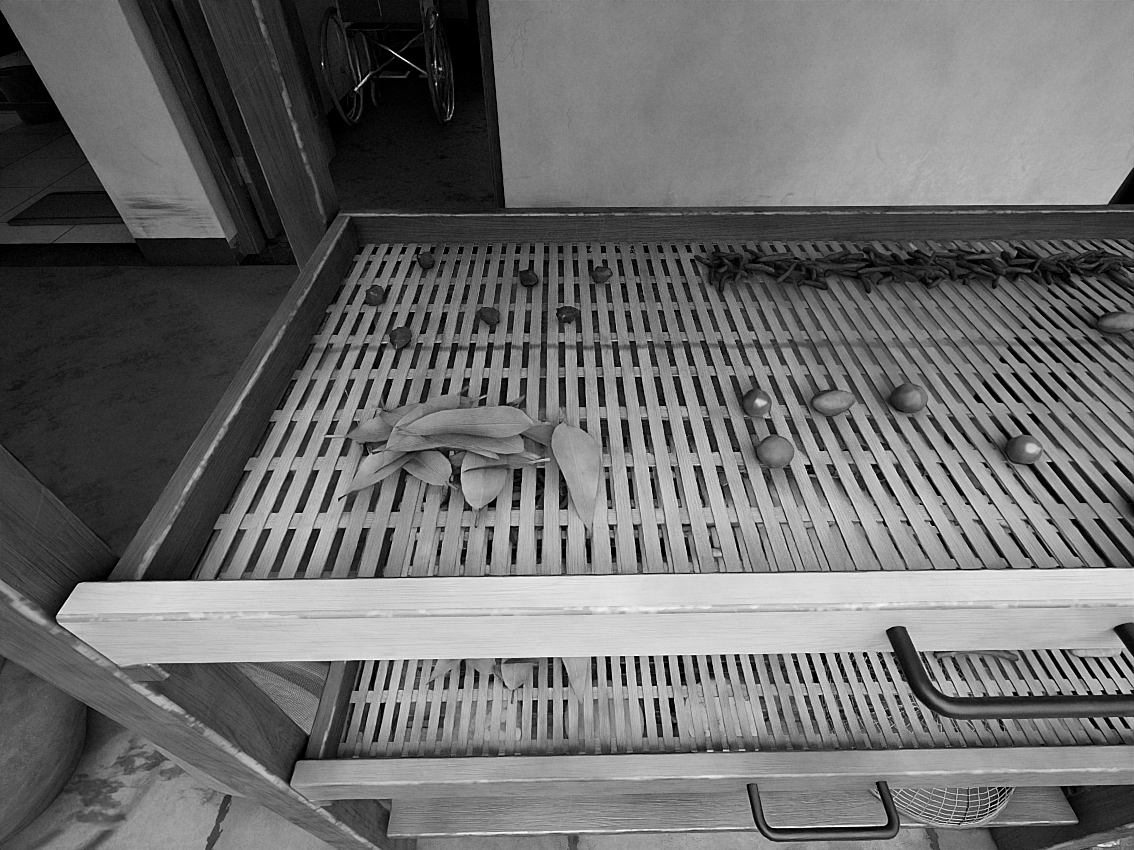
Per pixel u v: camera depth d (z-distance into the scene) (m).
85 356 1.842
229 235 2.203
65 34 1.709
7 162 3.047
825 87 1.846
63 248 2.363
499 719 0.575
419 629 0.278
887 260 0.586
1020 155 2.010
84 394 1.710
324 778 0.495
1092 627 0.290
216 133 2.045
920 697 0.264
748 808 0.777
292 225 0.596
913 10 1.702
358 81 3.861
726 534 0.358
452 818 0.768
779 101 1.873
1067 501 0.377
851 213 0.618
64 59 1.755
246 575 1.274
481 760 0.505
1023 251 0.595
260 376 0.421
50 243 2.394
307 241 0.609
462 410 0.394
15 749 0.784
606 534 0.358
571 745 0.558
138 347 1.877
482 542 0.353
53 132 3.392
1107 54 1.792
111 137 1.918
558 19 1.703
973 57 1.792
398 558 0.345
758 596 0.274
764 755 0.508
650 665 0.923
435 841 0.927
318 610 0.269
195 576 0.346
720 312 0.537
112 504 1.415
